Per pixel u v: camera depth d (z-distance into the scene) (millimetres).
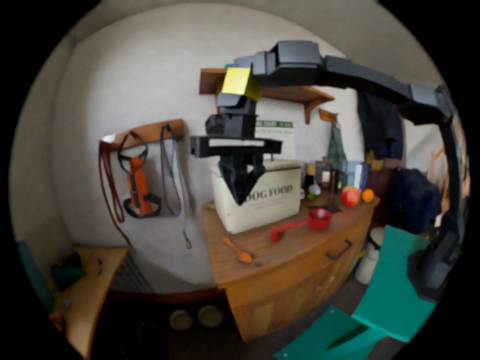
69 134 267
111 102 347
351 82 91
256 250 270
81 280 184
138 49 297
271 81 138
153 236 554
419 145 838
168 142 495
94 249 409
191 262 648
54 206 244
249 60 122
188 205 580
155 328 368
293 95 529
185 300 680
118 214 474
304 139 692
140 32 243
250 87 141
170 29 307
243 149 176
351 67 71
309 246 253
